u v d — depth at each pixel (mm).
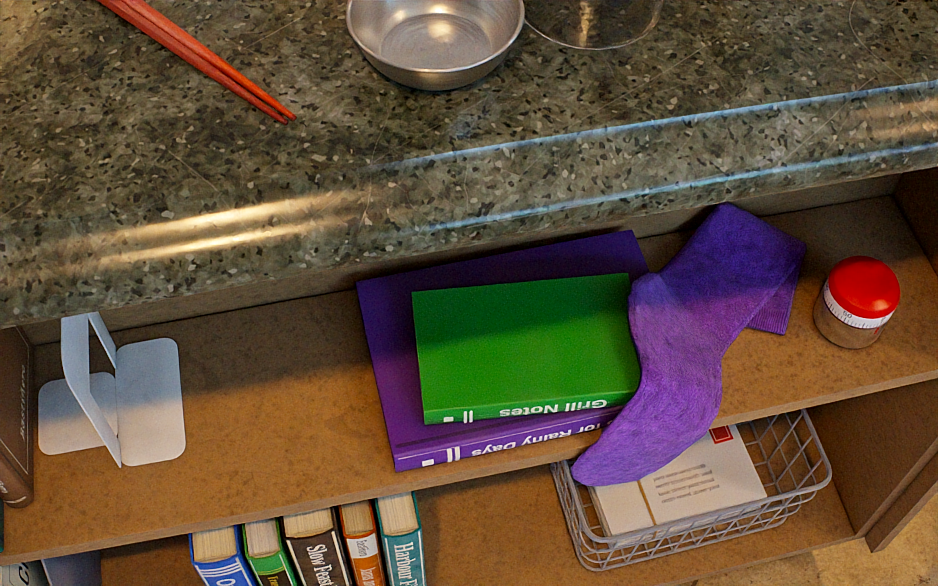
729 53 487
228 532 886
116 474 813
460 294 852
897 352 881
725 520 1192
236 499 803
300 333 889
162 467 817
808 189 945
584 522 1054
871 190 969
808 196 954
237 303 897
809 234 952
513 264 896
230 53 485
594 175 461
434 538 1179
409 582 1002
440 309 843
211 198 440
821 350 882
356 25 474
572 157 461
